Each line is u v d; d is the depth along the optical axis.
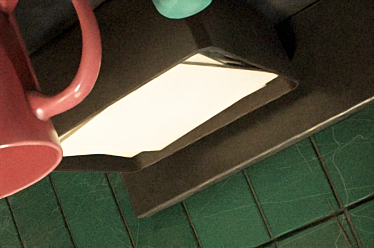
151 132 0.498
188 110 0.479
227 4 0.414
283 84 0.495
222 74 0.430
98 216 0.651
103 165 0.526
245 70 0.438
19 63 0.303
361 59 0.483
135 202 0.601
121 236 0.638
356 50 0.485
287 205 0.546
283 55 0.474
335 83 0.496
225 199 0.576
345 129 0.515
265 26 0.468
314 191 0.533
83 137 0.451
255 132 0.534
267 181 0.554
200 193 0.589
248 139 0.538
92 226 0.655
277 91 0.498
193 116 0.497
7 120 0.284
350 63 0.488
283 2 0.482
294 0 0.485
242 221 0.569
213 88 0.451
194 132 0.535
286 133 0.520
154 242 0.618
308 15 0.503
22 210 0.705
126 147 0.511
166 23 0.366
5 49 0.298
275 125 0.525
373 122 0.503
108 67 0.387
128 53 0.379
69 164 0.490
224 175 0.555
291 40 0.512
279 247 0.553
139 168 0.562
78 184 0.662
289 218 0.546
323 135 0.526
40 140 0.292
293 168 0.541
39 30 0.395
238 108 0.515
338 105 0.496
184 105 0.465
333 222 0.526
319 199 0.531
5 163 0.352
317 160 0.530
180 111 0.474
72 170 0.491
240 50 0.393
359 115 0.508
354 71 0.487
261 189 0.558
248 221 0.566
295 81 0.475
